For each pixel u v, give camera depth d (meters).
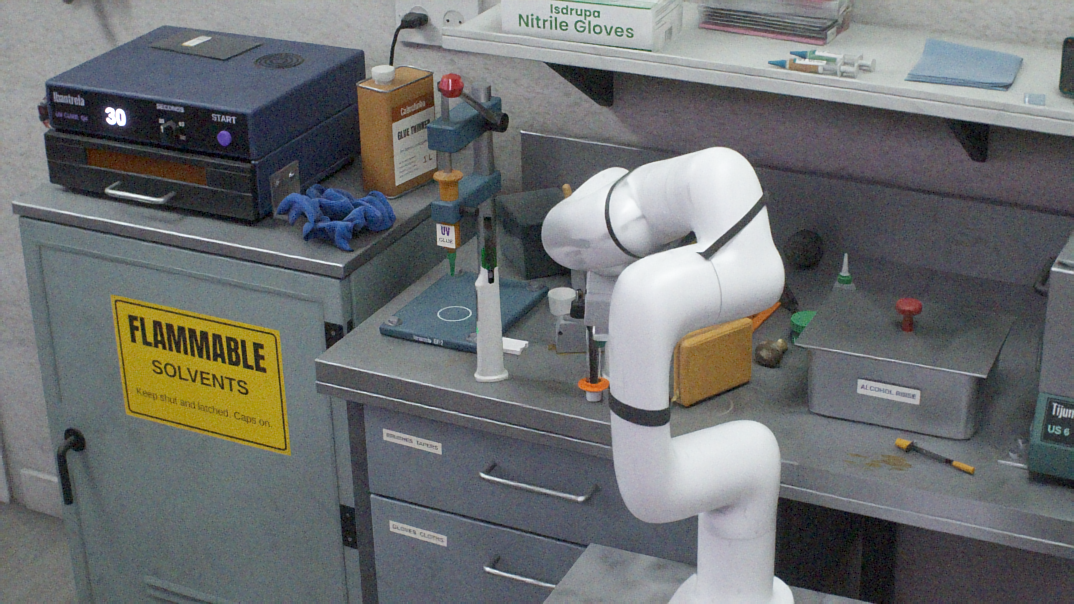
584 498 2.276
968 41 2.493
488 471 2.343
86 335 2.809
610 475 2.288
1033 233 2.542
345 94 2.806
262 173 2.642
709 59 2.434
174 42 2.879
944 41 2.422
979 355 2.172
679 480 1.841
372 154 2.730
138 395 2.808
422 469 2.417
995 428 2.215
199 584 2.914
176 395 2.771
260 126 2.616
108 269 2.734
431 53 2.901
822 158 2.679
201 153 2.852
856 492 2.133
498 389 2.332
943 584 2.865
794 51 2.425
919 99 2.285
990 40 2.499
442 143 2.380
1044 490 2.084
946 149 2.589
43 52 3.257
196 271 2.657
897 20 2.547
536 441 2.304
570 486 2.321
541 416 2.289
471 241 2.748
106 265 2.733
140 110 2.682
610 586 2.150
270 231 2.643
